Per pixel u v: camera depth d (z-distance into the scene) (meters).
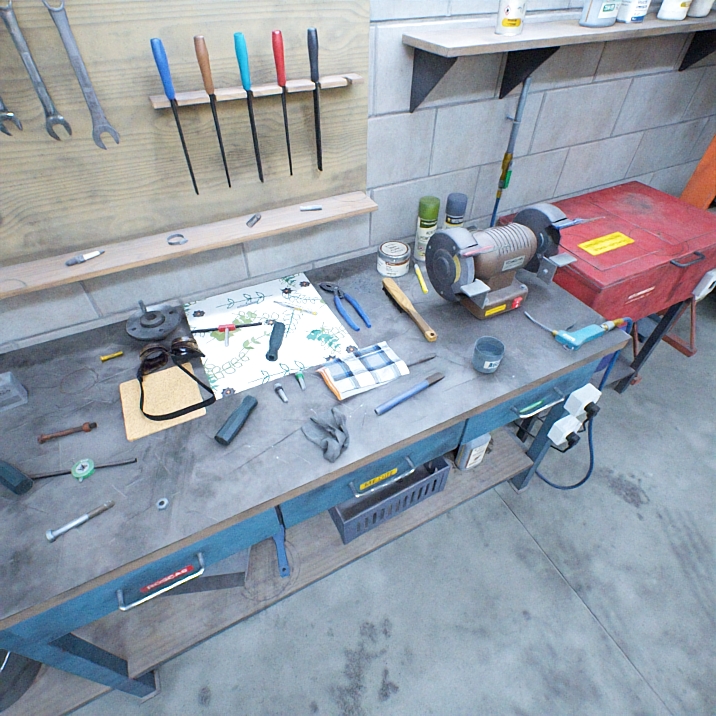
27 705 1.099
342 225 1.326
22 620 0.702
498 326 1.180
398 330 1.165
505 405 1.084
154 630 1.219
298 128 1.055
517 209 1.653
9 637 0.765
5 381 0.932
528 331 1.166
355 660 1.360
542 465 1.863
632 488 1.789
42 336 1.118
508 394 1.023
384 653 1.373
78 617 0.795
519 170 1.523
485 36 1.017
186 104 0.871
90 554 0.742
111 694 1.295
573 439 1.400
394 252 1.309
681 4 1.196
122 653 1.180
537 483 1.802
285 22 0.903
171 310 1.131
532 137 1.457
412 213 1.423
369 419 0.952
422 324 1.123
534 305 1.248
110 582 0.769
